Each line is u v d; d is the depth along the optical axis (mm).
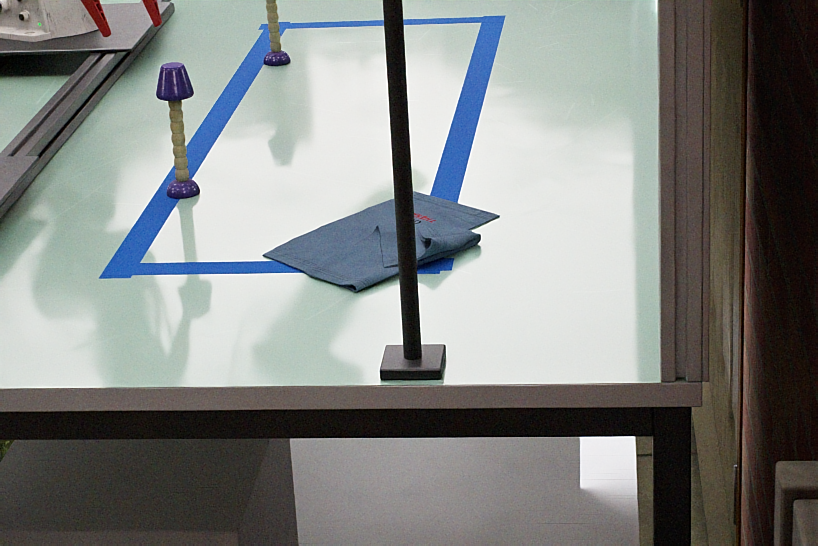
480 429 1835
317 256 2136
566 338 1895
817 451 1843
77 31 2962
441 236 2132
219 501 2343
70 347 1940
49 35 2948
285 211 2289
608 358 1845
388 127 2583
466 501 2922
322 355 1888
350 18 3161
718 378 3336
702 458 3395
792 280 2046
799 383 1994
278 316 1987
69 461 2466
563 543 2787
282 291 2051
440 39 3003
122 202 2352
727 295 3077
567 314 1951
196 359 1895
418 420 1837
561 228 2185
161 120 2671
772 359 2292
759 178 2425
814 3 1802
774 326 2259
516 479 2979
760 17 2370
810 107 1850
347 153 2487
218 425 1860
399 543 2813
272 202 2322
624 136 2491
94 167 2488
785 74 2080
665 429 1817
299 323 1966
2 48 2911
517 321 1941
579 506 2888
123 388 1843
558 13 3118
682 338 1778
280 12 3225
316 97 2737
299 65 2903
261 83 2821
